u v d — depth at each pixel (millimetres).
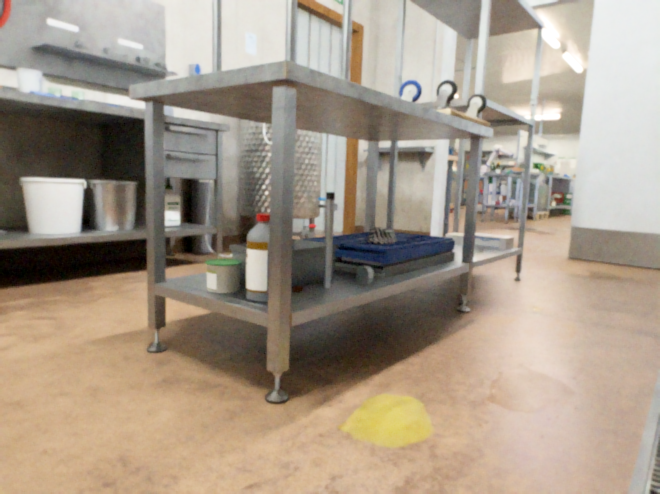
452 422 1123
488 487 885
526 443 1045
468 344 1692
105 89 2964
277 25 4038
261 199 3480
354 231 5269
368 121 1672
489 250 2746
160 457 939
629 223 3706
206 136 2898
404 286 1642
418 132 1947
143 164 2688
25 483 849
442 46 4610
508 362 1531
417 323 1928
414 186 4907
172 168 2737
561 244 5119
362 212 5317
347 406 1182
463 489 876
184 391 1232
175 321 1829
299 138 3446
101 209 2585
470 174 2068
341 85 1196
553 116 12874
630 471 958
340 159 5433
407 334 1779
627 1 3628
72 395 1188
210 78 1187
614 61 3710
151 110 1398
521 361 1545
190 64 3390
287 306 1171
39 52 2643
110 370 1348
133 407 1137
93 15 2844
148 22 3116
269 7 3947
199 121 2806
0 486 839
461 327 1897
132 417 1090
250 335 1697
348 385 1306
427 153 4791
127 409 1127
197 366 1398
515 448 1022
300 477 891
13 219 2647
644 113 3593
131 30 3033
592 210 3882
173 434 1024
